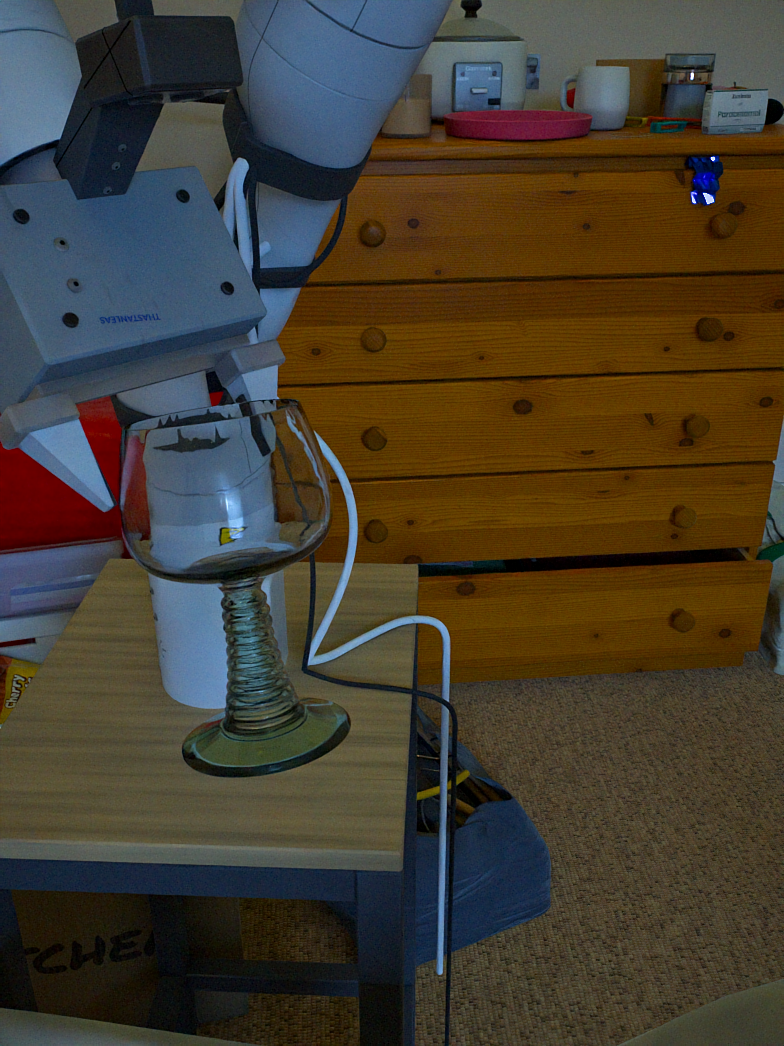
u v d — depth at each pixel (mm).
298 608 862
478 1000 1269
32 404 395
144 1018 1215
